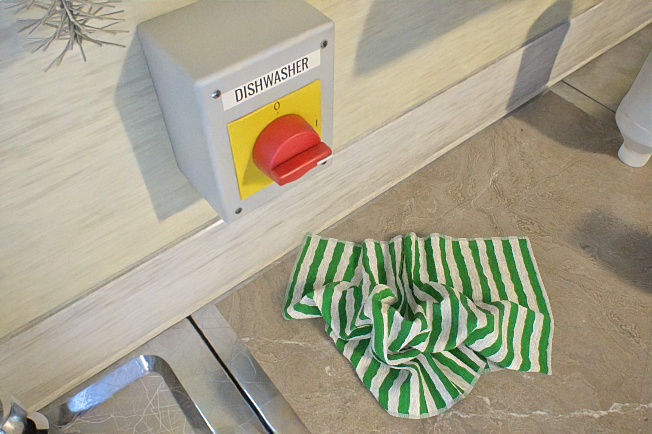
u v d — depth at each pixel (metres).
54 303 0.444
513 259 0.607
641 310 0.570
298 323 0.559
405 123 0.609
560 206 0.656
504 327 0.532
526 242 0.621
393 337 0.516
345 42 0.470
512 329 0.538
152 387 0.536
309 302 0.550
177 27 0.335
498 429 0.494
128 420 0.516
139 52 0.351
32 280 0.414
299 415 0.501
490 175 0.686
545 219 0.644
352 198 0.639
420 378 0.508
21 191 0.360
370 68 0.515
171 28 0.334
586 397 0.513
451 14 0.543
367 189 0.648
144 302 0.510
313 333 0.552
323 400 0.510
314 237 0.624
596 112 0.762
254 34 0.331
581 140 0.726
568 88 0.794
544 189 0.672
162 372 0.540
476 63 0.636
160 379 0.541
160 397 0.530
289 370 0.528
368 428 0.494
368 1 0.456
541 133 0.734
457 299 0.523
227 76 0.313
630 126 0.640
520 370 0.522
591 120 0.750
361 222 0.639
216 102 0.320
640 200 0.662
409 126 0.618
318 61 0.352
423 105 0.611
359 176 0.617
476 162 0.700
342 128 0.547
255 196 0.401
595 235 0.630
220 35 0.330
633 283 0.590
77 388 0.516
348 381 0.521
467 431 0.493
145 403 0.526
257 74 0.326
